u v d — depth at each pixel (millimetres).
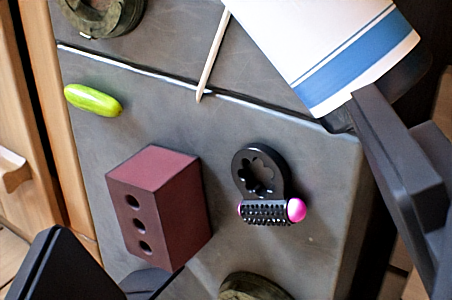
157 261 352
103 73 362
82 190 476
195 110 324
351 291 502
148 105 350
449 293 51
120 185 329
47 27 378
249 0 190
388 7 186
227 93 304
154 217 323
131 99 358
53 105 428
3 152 497
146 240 346
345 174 278
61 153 463
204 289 431
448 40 556
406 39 184
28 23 390
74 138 434
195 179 344
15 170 474
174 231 336
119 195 337
